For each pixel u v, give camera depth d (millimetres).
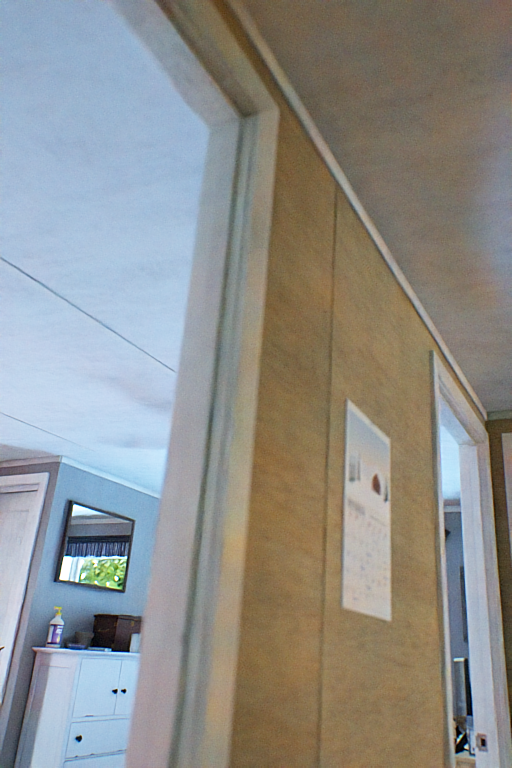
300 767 1020
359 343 1529
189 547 882
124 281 2083
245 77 1127
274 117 1212
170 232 1817
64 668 3648
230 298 1031
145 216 1758
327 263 1407
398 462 1682
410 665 1555
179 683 817
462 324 2184
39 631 3824
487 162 1483
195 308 1060
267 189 1146
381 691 1366
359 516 1375
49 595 3919
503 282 1931
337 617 1217
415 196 1605
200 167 1564
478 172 1514
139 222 1785
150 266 1989
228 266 1059
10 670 3693
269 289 1138
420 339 2055
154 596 893
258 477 1018
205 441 937
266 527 1021
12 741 3585
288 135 1302
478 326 2189
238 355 986
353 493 1361
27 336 2523
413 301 1992
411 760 1473
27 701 3680
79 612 4111
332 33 1208
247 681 917
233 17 1147
